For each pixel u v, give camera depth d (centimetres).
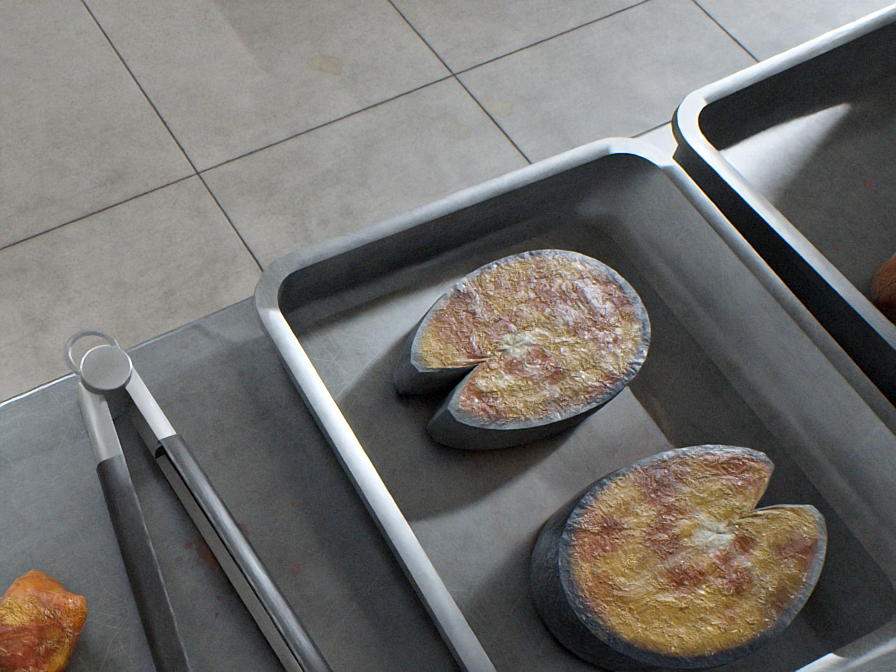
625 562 27.2
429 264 34.1
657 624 26.4
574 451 31.2
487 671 25.3
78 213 135.1
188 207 135.8
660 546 27.5
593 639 26.5
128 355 32.9
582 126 143.4
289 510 30.4
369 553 29.8
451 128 142.9
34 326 126.8
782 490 30.7
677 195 32.7
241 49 149.7
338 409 28.7
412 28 152.2
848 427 29.7
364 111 144.3
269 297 30.4
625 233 34.9
